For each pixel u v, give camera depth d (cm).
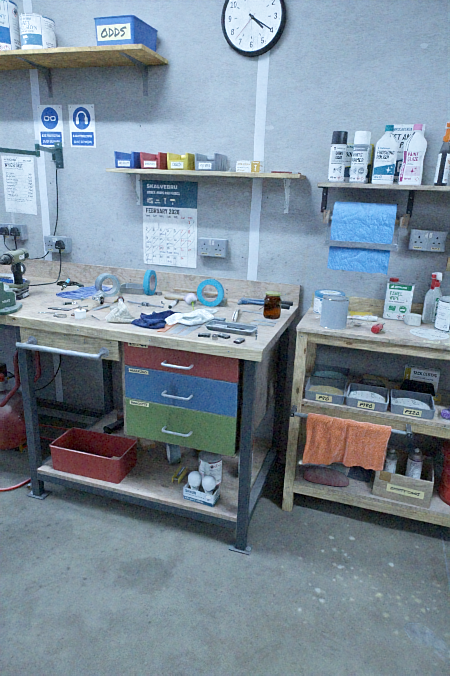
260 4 197.2
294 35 198.9
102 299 216.6
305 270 225.1
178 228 238.4
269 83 207.0
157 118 226.5
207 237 235.5
